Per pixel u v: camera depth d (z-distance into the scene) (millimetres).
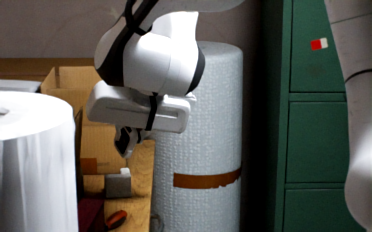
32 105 762
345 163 2022
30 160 664
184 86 1157
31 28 2396
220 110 2125
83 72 1809
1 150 643
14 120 704
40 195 681
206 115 2112
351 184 744
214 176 2169
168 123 1359
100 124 1605
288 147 2006
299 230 2077
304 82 1955
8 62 2326
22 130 670
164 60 1134
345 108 1977
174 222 2211
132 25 1057
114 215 1349
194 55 1156
